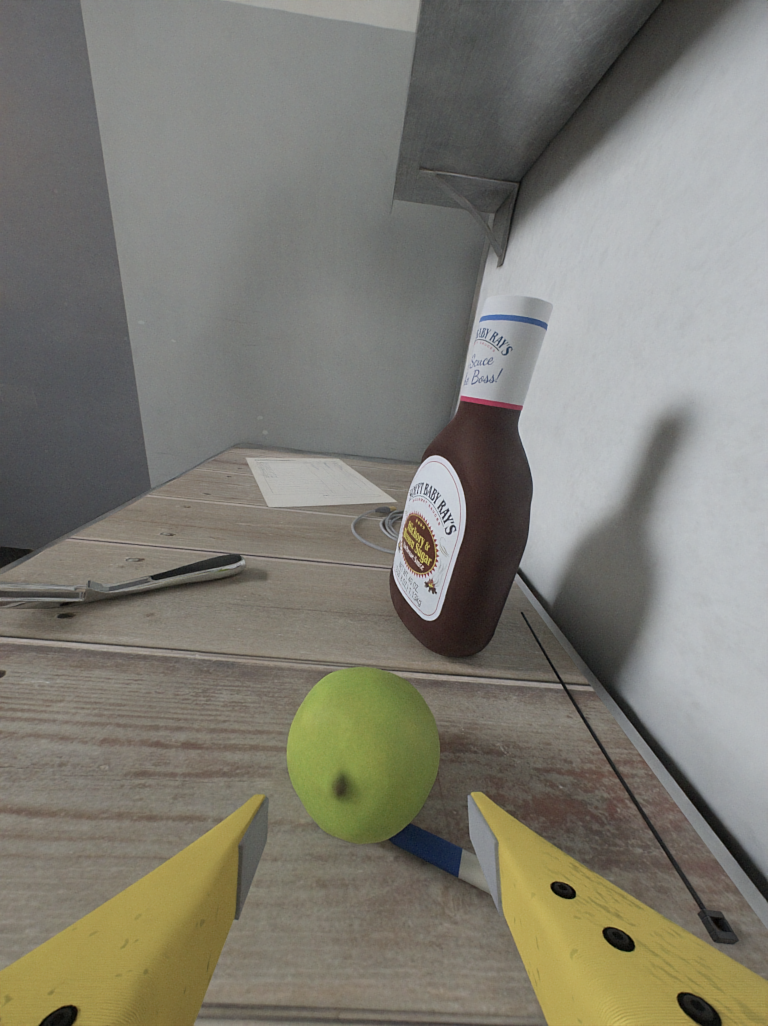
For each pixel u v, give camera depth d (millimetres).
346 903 136
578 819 173
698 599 215
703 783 203
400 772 130
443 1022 114
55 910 127
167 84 648
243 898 89
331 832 133
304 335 808
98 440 1103
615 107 345
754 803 178
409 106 435
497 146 487
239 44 628
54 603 262
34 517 1206
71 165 846
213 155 686
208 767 176
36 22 756
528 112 423
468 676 250
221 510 473
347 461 815
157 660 233
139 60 636
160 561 343
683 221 254
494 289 639
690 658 217
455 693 235
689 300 242
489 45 347
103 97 655
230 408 872
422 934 131
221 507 483
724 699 196
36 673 214
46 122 817
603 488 307
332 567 368
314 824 159
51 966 57
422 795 136
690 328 239
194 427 890
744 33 224
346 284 769
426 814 167
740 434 201
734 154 222
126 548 358
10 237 901
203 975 69
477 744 203
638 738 220
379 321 797
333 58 635
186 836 150
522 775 189
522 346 205
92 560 332
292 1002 114
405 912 136
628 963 57
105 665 225
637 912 66
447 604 236
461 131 467
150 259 752
